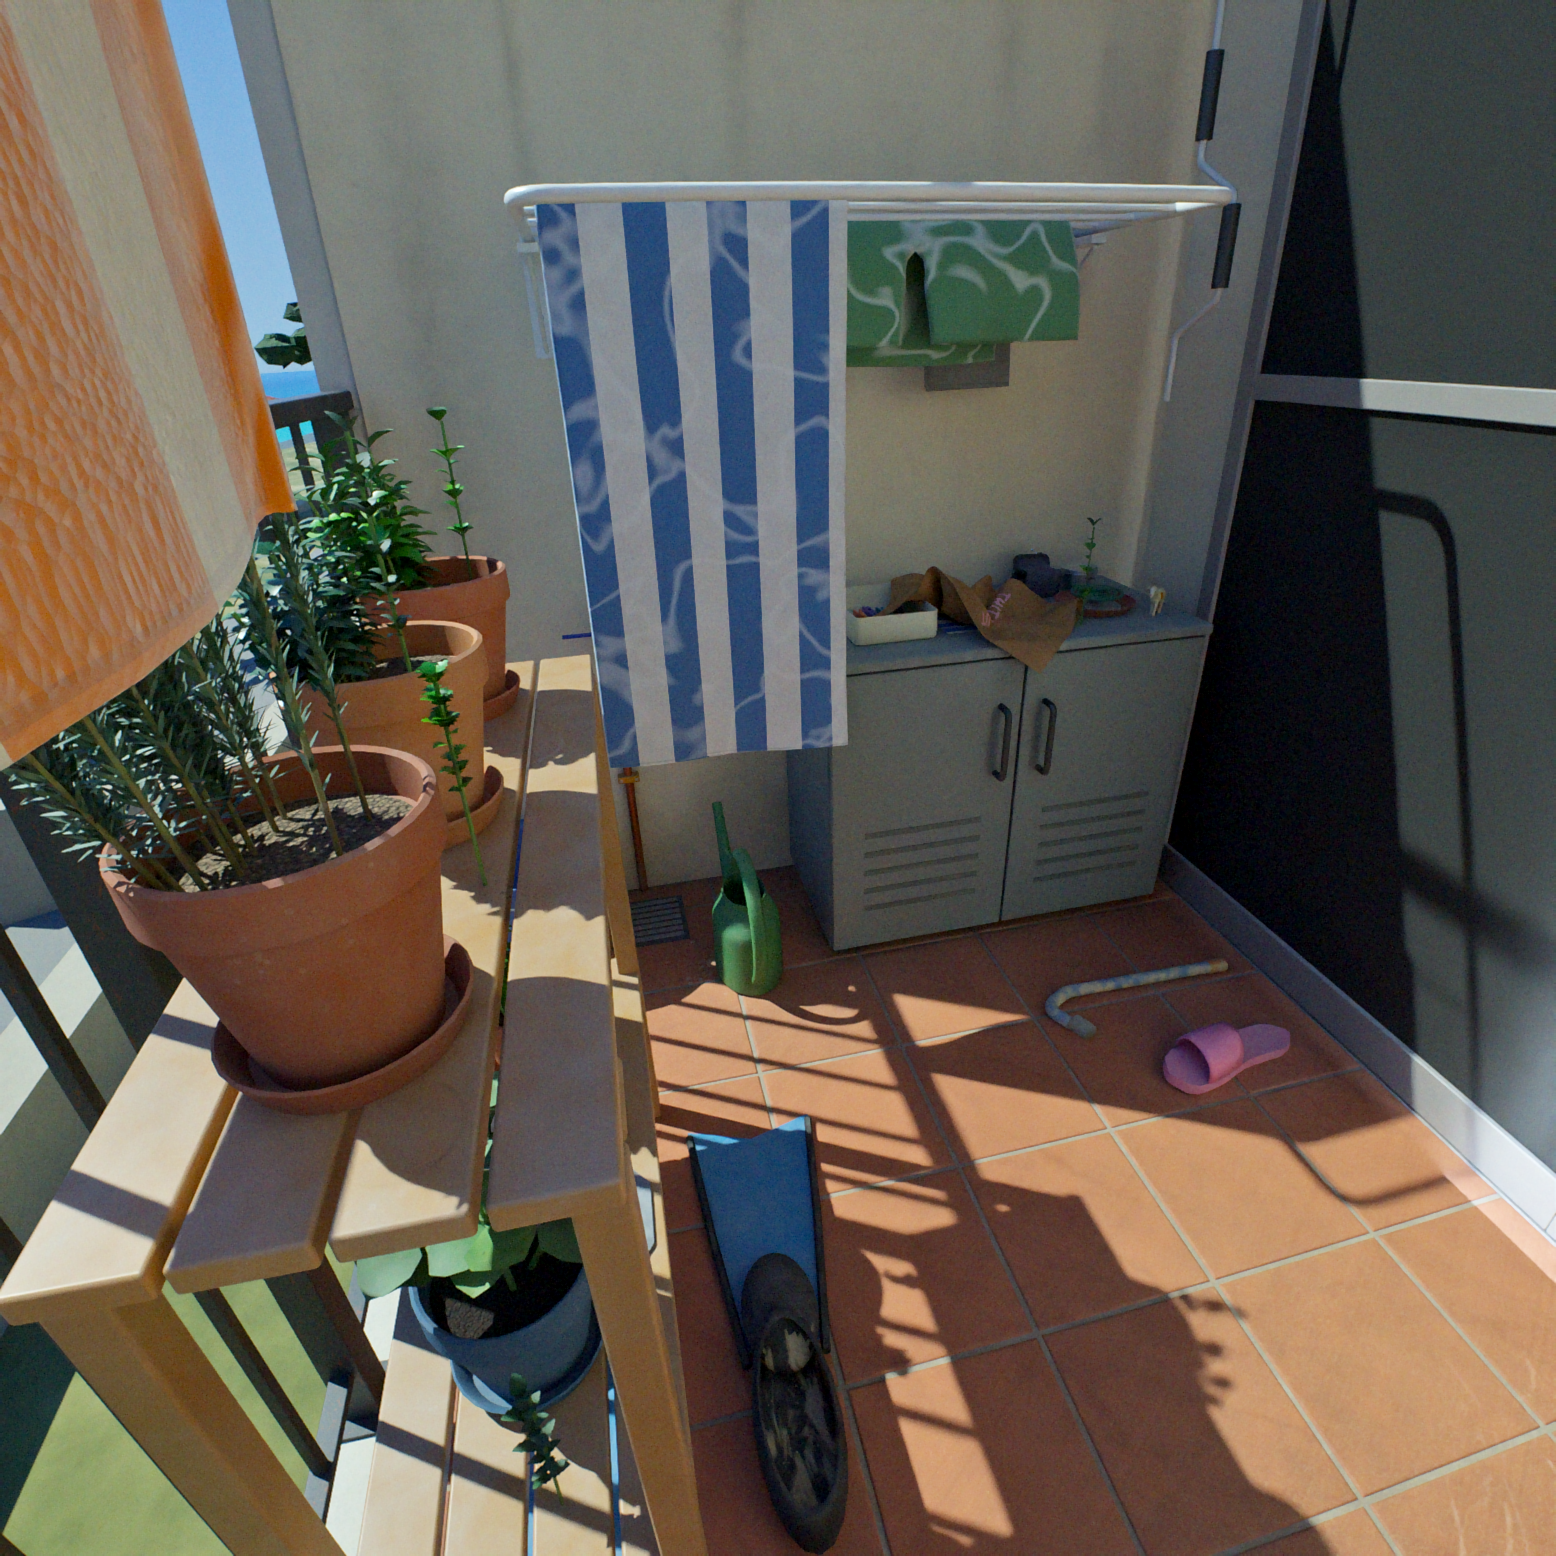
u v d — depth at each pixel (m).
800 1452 0.906
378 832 0.419
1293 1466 0.875
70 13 0.108
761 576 1.206
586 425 1.070
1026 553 1.737
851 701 1.387
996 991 1.557
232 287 0.175
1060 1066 1.391
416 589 0.774
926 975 1.604
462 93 1.206
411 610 0.752
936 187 0.938
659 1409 0.477
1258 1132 1.258
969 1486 0.877
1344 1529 0.823
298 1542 0.473
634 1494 0.638
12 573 0.075
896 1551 0.829
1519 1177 1.110
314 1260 0.351
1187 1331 1.007
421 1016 0.429
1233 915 1.625
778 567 1.203
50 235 0.087
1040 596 1.644
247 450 0.185
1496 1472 0.856
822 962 1.652
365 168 1.220
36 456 0.079
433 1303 0.667
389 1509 0.631
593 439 1.079
